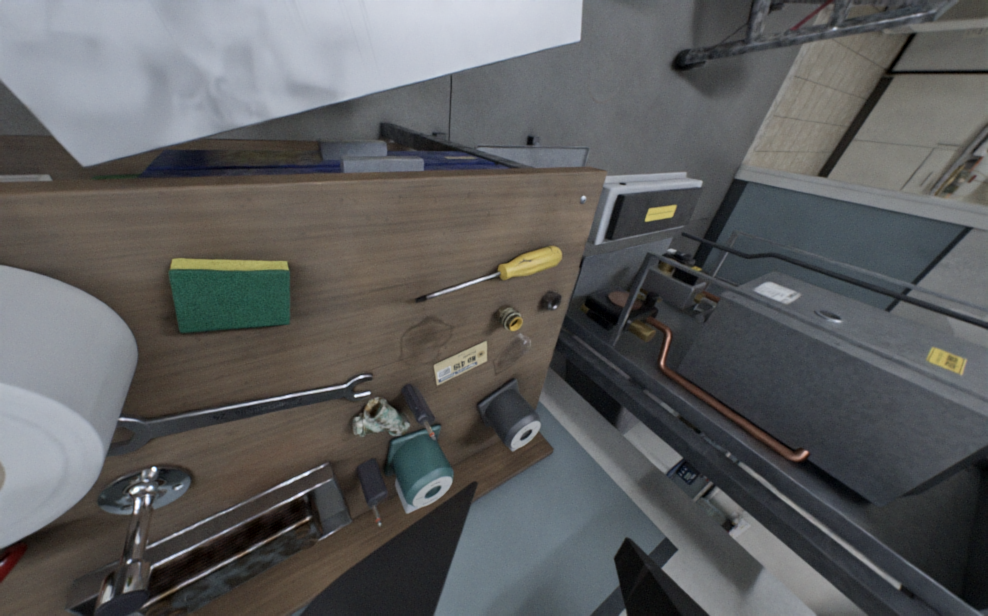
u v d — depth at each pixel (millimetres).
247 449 381
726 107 2036
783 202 2383
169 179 245
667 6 1409
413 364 457
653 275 795
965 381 444
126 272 240
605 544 601
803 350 524
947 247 1839
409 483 485
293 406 376
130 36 203
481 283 445
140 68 212
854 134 3382
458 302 441
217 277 252
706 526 643
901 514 502
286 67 249
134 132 225
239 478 398
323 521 530
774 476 528
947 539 476
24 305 193
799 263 713
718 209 2739
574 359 797
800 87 2405
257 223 268
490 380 588
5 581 311
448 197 349
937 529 487
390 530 574
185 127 237
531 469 713
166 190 229
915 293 1970
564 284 554
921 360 478
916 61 2962
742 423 613
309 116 946
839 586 448
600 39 1319
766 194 2454
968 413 403
